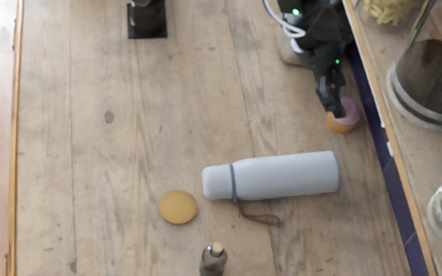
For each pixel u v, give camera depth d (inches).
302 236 46.57
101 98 50.70
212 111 51.40
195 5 57.24
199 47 54.72
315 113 52.59
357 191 49.17
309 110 52.67
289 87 53.67
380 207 48.67
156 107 50.92
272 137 50.81
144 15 52.70
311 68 46.48
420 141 33.45
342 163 50.35
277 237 46.28
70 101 50.18
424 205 31.40
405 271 46.07
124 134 49.22
